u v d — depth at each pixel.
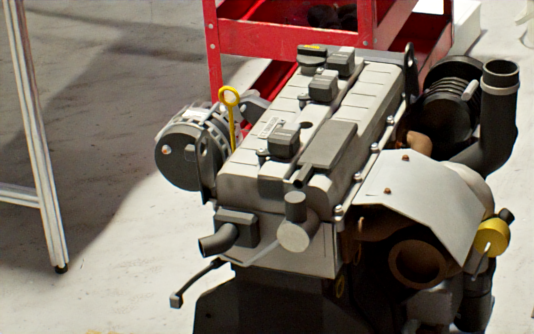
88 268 2.896
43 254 2.949
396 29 2.958
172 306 1.974
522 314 2.699
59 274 2.875
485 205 2.044
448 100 2.113
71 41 4.019
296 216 1.801
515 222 3.022
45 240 3.003
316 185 1.828
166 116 3.552
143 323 2.707
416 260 1.954
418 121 2.186
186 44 3.971
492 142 2.065
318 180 1.840
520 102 3.562
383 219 1.901
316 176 1.850
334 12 2.934
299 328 1.959
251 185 1.864
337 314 1.921
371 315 2.078
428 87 2.228
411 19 3.579
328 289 1.932
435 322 2.200
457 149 2.188
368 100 2.056
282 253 1.899
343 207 1.870
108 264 2.910
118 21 4.147
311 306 1.930
